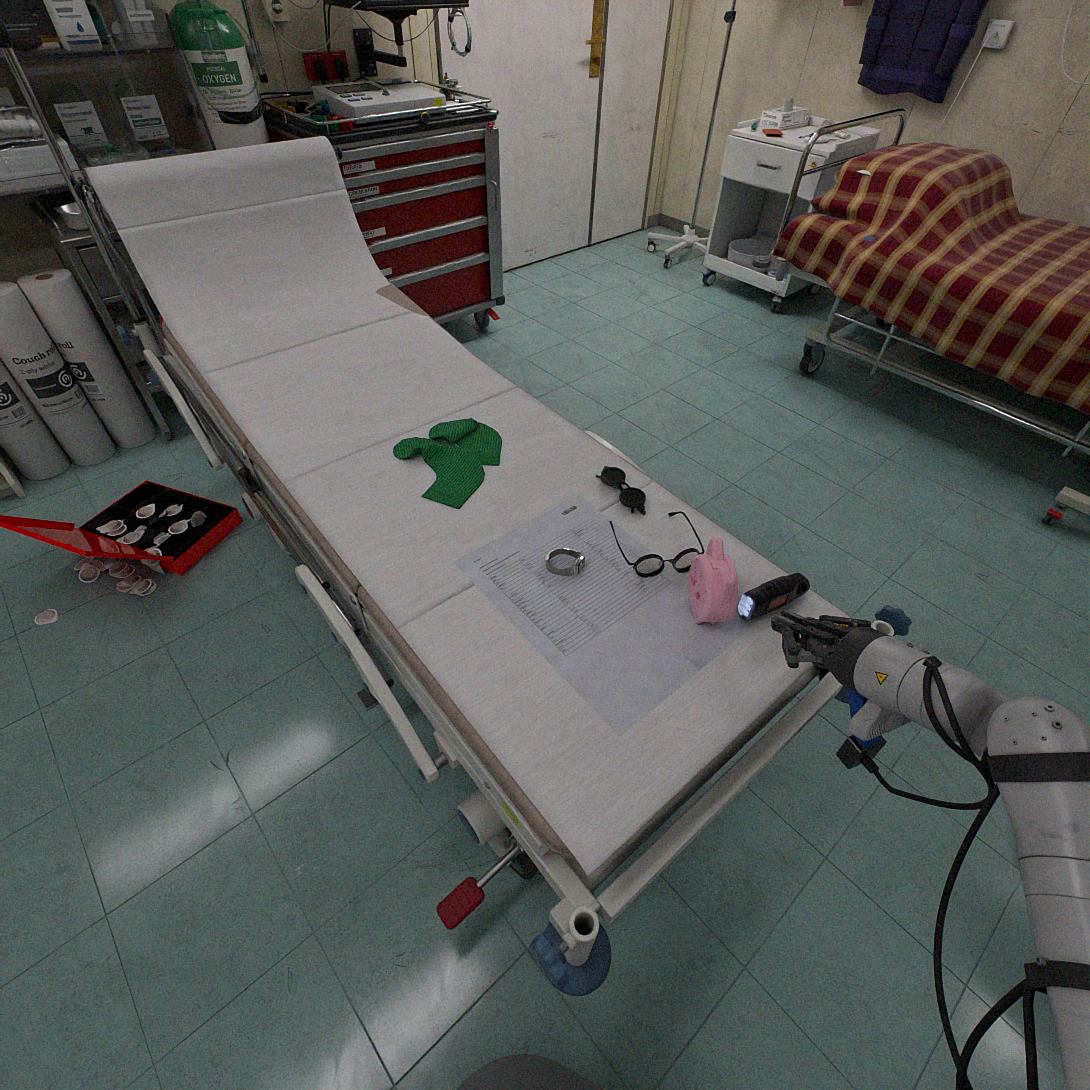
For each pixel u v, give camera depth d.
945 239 2.132
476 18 2.588
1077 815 0.451
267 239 1.620
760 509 2.049
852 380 2.673
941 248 2.123
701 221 3.824
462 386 1.455
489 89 2.796
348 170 2.082
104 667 1.556
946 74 2.545
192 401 1.527
